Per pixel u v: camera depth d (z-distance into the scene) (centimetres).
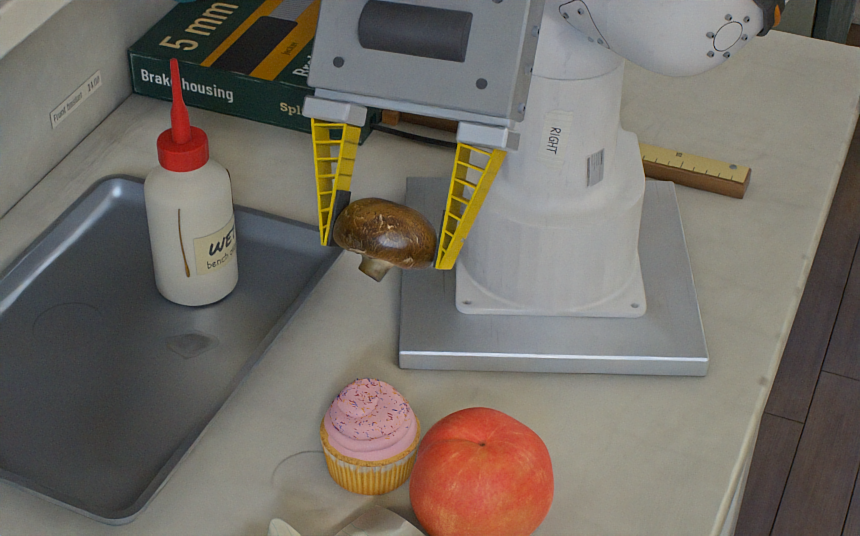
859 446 198.1
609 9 80.6
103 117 124.7
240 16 127.9
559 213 94.6
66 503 86.9
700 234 106.7
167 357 99.4
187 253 100.2
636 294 98.6
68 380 98.2
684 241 103.6
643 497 87.0
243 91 121.2
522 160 94.1
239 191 114.8
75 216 110.7
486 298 99.3
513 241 95.5
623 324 97.0
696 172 110.5
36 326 102.8
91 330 102.1
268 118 121.6
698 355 94.1
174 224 98.8
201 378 97.5
